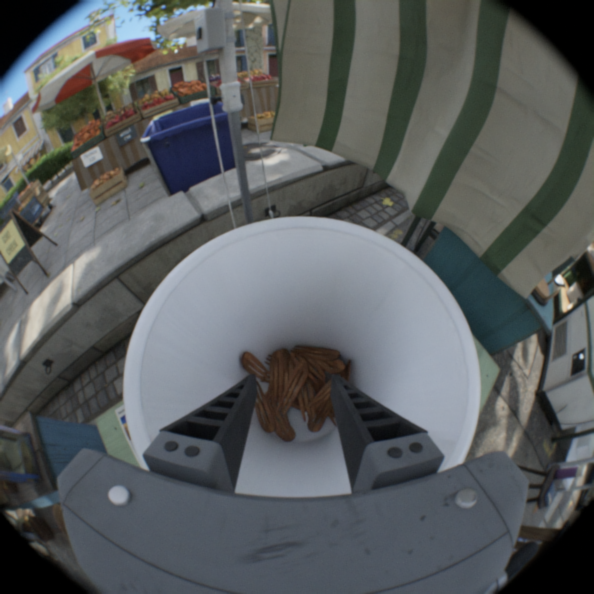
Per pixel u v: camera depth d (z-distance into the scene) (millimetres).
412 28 73
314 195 1410
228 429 60
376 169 279
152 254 920
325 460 233
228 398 83
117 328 1029
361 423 63
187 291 182
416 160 213
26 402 567
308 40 165
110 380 969
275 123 300
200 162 1245
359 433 59
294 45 175
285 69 212
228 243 191
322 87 229
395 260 189
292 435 347
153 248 892
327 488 152
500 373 985
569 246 86
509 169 112
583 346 468
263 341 377
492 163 125
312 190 1357
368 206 1800
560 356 710
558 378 623
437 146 169
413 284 186
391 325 238
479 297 473
